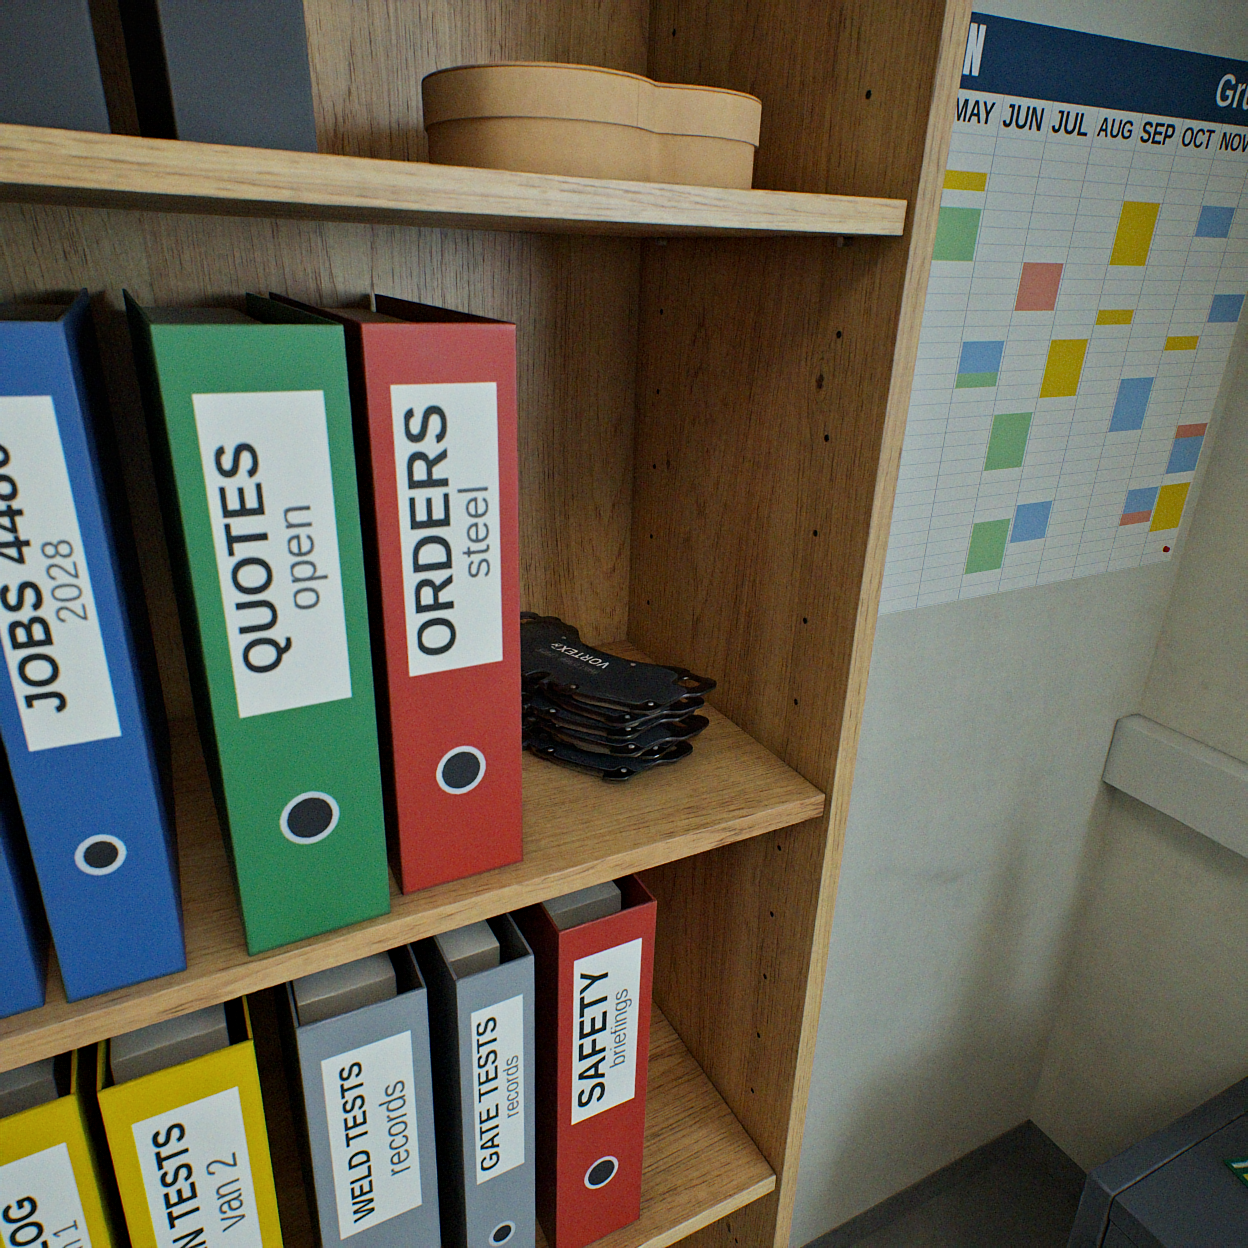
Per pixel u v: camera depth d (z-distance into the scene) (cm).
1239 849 127.3
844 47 52.6
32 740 39.8
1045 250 99.4
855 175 53.3
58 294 58.8
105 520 39.6
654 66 70.2
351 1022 53.1
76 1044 44.5
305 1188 74.9
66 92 33.5
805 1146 141.5
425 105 49.4
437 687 48.9
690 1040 90.1
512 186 40.0
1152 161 102.1
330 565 42.7
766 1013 76.3
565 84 44.6
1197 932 139.9
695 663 78.1
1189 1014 143.2
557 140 45.7
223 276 62.6
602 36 68.7
